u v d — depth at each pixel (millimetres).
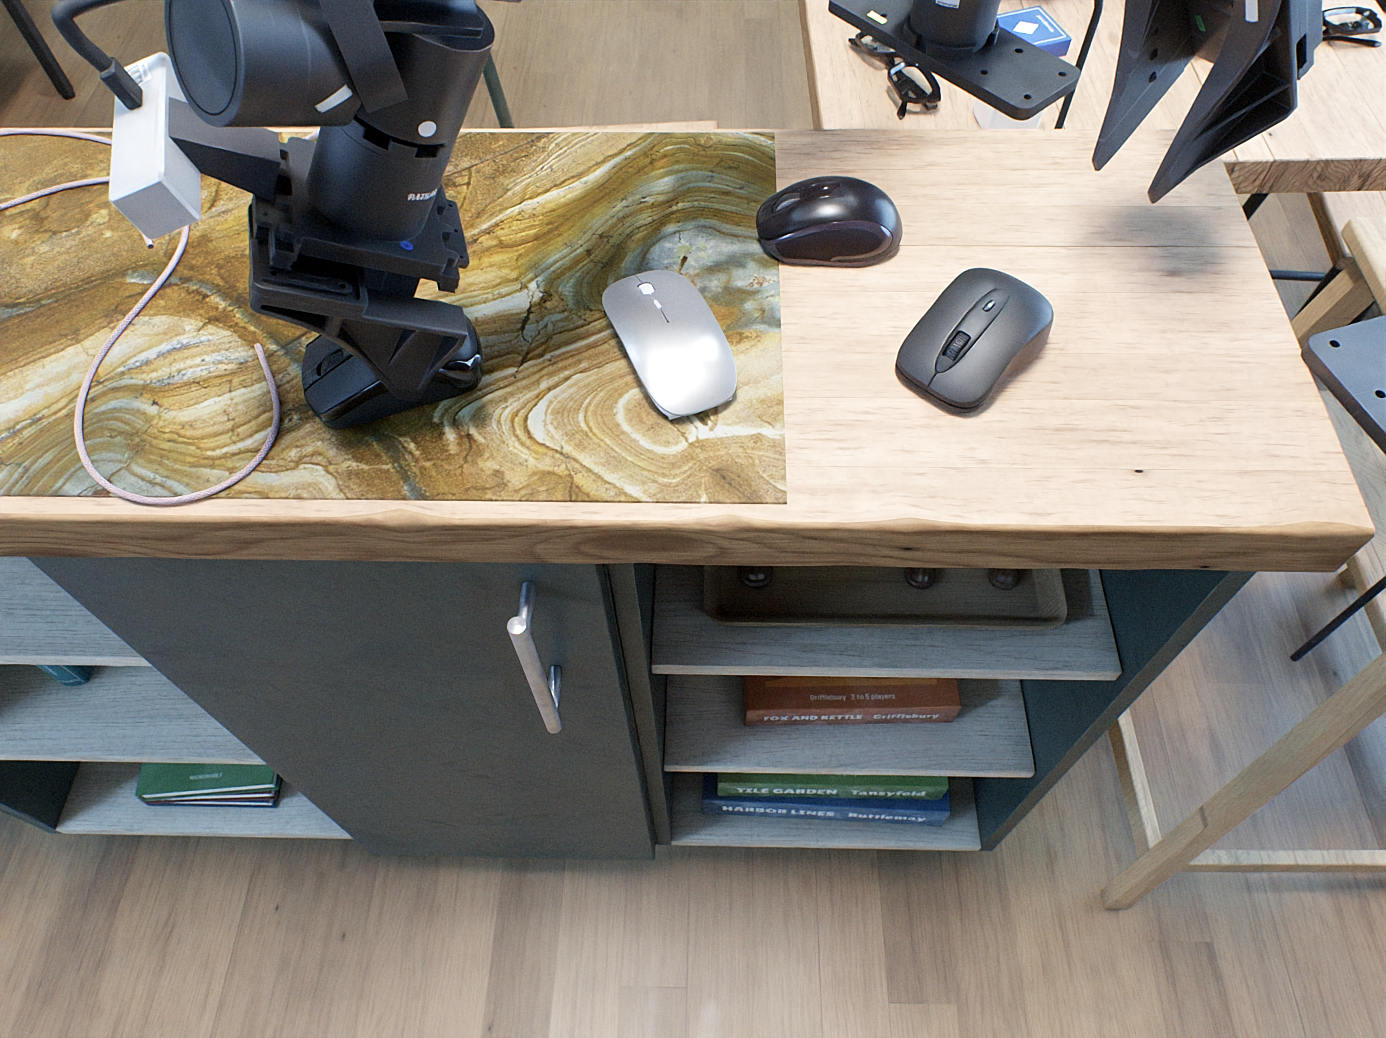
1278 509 522
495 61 2286
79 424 558
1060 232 640
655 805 1091
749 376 574
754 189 664
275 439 554
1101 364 578
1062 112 875
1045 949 1236
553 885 1287
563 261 629
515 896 1280
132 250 640
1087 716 868
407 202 454
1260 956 1228
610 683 754
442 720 829
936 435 552
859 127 956
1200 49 541
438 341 515
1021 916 1258
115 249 641
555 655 713
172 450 551
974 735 1026
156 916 1273
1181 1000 1202
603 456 544
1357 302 890
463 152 690
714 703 1049
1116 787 1346
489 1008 1209
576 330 596
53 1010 1215
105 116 2195
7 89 2256
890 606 819
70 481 540
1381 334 574
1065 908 1262
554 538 536
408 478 538
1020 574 833
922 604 819
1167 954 1231
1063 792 1343
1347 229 867
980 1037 1184
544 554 551
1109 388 568
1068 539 525
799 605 821
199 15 355
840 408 563
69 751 1031
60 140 704
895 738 1025
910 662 799
